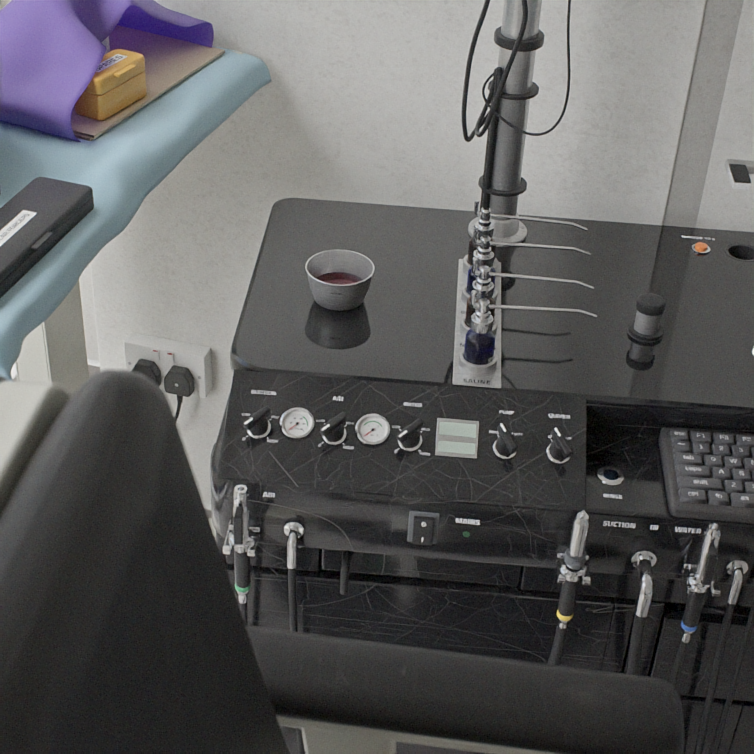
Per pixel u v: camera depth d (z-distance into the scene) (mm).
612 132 1831
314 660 999
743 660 1550
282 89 1931
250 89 1854
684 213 1890
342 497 1420
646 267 1703
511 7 1565
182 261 2155
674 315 1613
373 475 1424
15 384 702
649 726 963
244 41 1905
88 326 2753
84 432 650
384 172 1962
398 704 974
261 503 1434
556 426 1454
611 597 1522
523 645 1565
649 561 1421
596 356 1535
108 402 672
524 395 1473
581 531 1367
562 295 1640
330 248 1709
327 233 1740
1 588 563
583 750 965
